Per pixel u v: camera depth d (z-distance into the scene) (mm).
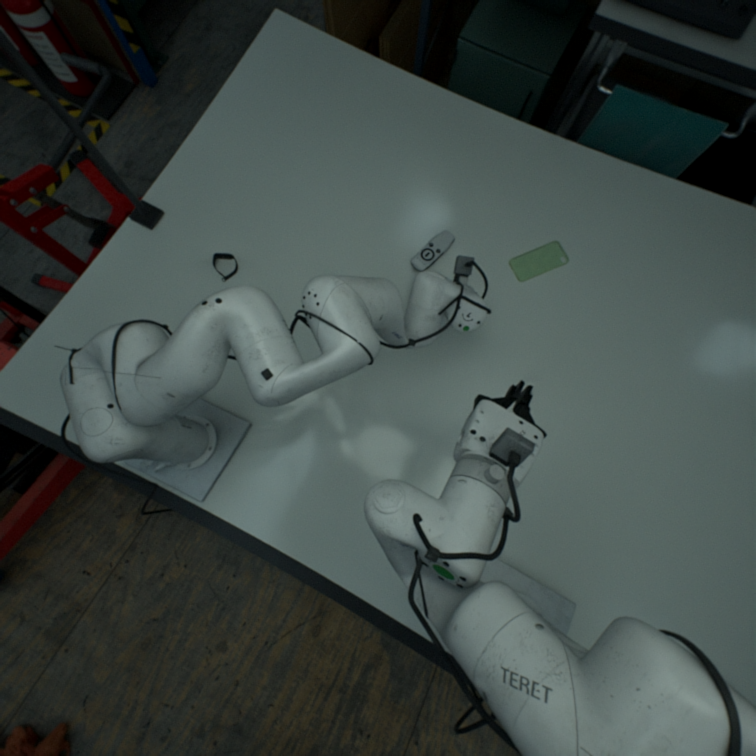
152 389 552
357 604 867
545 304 1038
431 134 1155
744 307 1041
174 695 1454
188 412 938
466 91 1574
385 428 954
